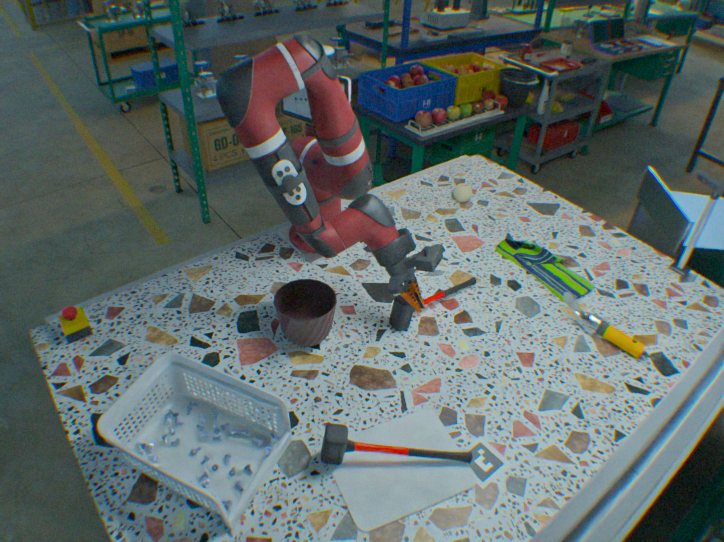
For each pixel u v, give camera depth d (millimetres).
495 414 1199
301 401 1213
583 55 3726
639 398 1239
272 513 997
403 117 2939
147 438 1112
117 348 1315
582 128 4174
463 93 3155
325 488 1044
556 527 332
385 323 1424
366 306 1474
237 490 1024
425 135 2802
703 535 1112
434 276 1588
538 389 1259
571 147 3868
